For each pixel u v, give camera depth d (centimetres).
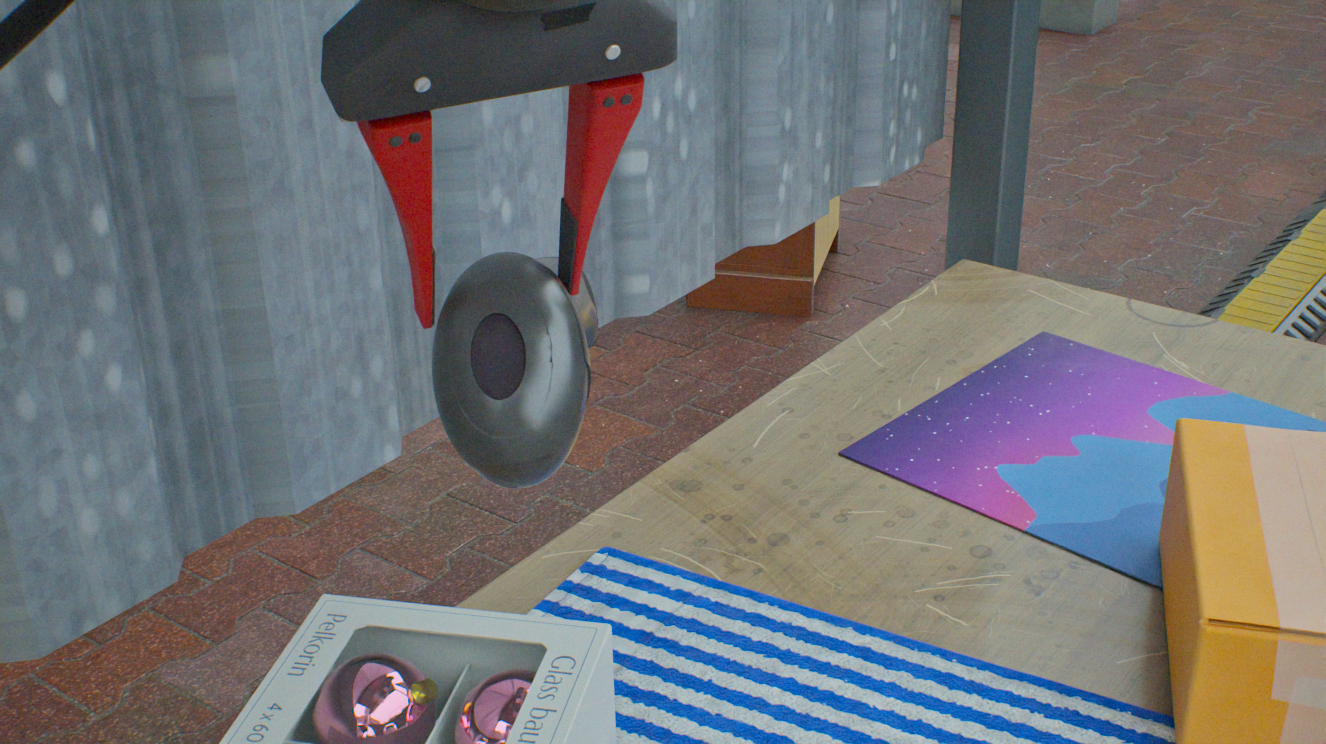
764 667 83.2
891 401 110.9
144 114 69.4
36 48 62.8
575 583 90.5
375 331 82.7
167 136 70.7
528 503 263.3
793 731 78.5
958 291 128.0
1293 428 106.2
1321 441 87.3
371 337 82.5
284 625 233.1
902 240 366.5
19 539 68.1
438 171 85.4
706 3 99.3
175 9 69.2
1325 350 117.3
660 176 100.1
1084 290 127.8
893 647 84.6
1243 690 73.2
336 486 83.3
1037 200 389.4
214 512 78.7
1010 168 134.1
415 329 87.3
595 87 56.6
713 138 103.9
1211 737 74.6
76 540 70.5
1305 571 75.5
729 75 106.1
